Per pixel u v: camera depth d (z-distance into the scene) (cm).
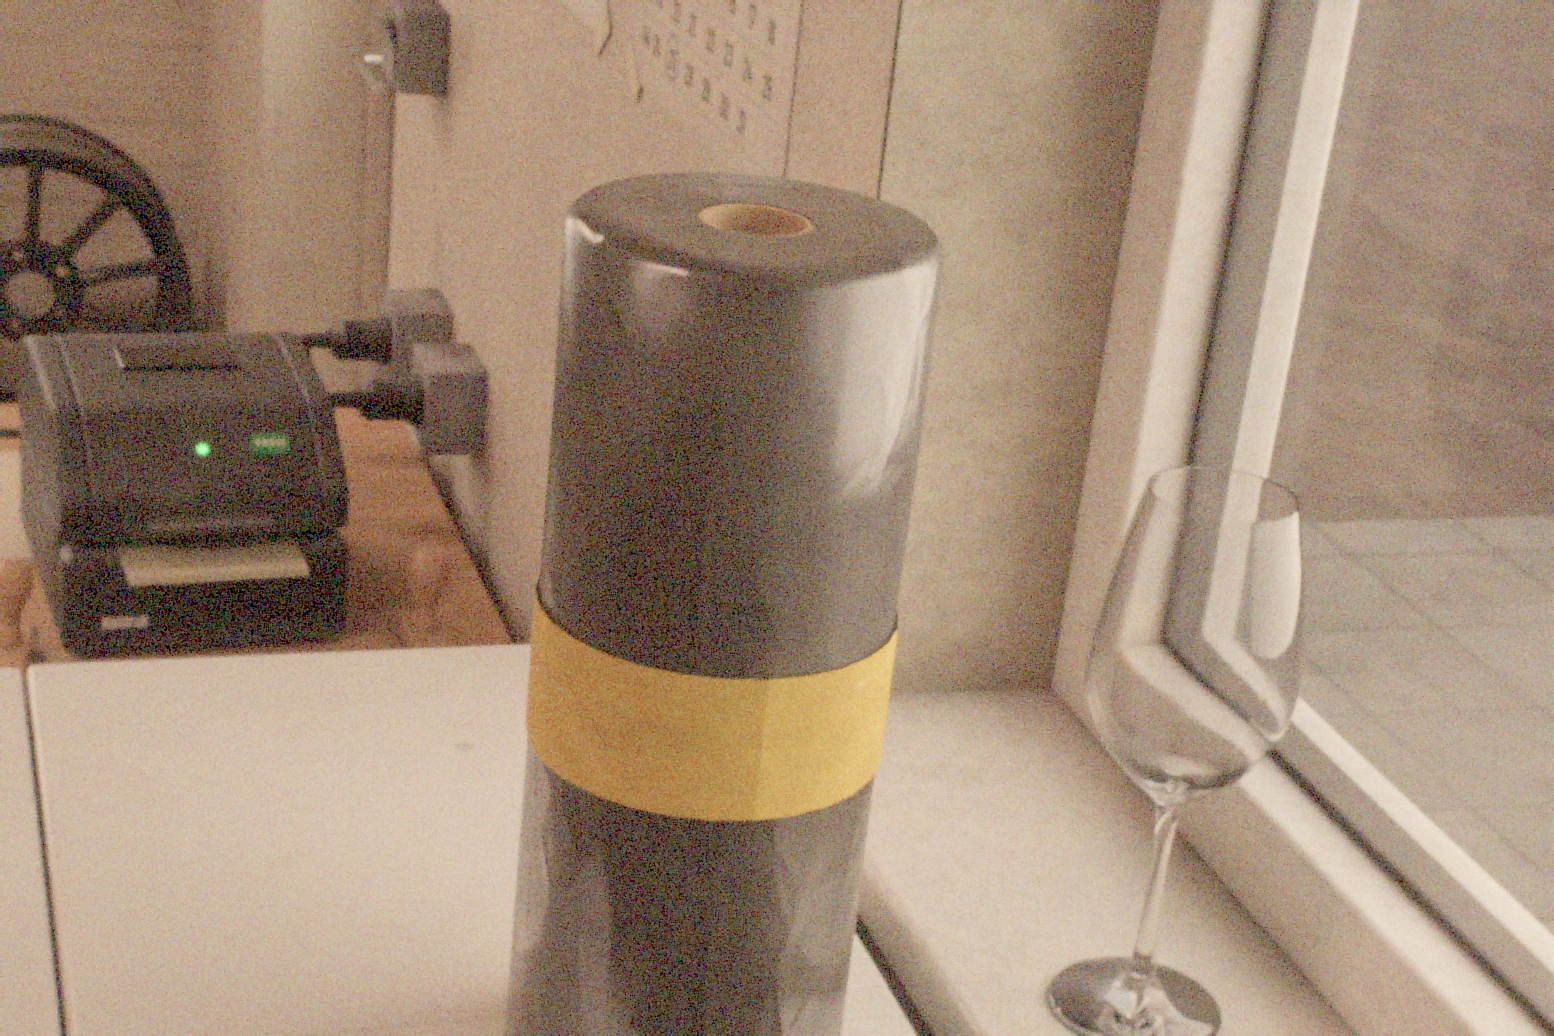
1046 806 123.0
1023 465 129.2
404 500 209.5
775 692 89.5
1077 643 131.4
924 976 109.7
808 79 129.5
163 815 116.1
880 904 114.5
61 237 381.6
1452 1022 100.5
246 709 126.1
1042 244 124.6
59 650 179.0
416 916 110.4
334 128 325.2
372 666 131.7
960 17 118.7
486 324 202.7
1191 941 113.0
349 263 332.7
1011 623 132.8
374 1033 102.3
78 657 178.3
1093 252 125.6
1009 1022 105.7
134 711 124.8
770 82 134.7
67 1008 102.2
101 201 381.2
